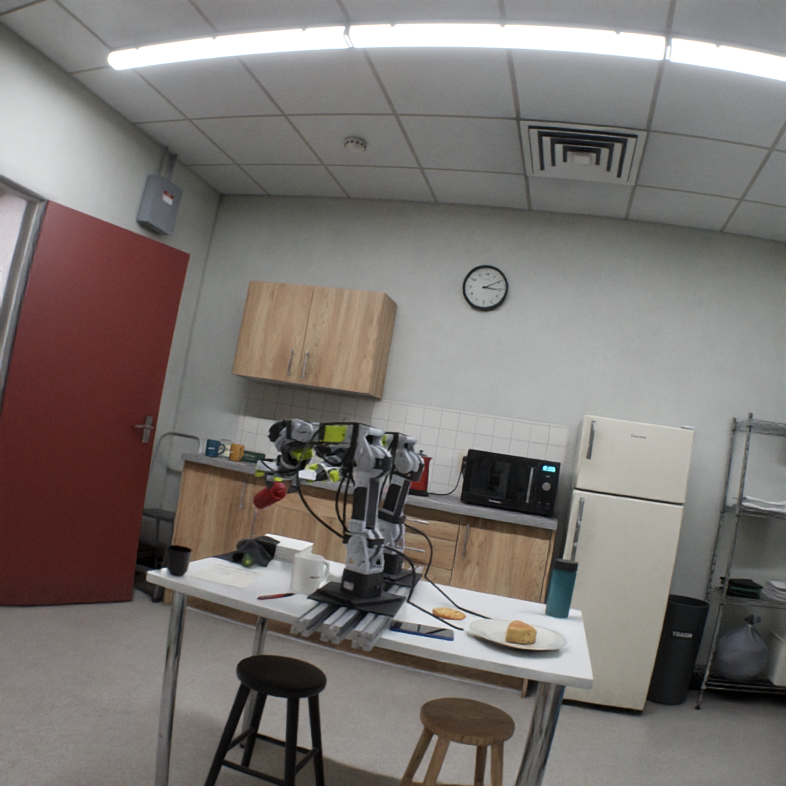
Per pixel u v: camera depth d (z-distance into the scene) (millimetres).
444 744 1525
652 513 2903
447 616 1596
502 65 2390
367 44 2281
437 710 1641
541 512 3199
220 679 2621
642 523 2910
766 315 3403
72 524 3113
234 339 4267
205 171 4041
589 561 2953
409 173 3636
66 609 3026
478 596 1928
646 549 2889
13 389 2804
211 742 2027
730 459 3342
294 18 2271
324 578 1697
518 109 2712
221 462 3494
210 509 3521
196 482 3564
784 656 2855
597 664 2874
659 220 3591
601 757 2310
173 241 3998
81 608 3105
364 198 4149
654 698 3014
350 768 2028
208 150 3690
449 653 1317
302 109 3039
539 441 3666
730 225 3402
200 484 3556
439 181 3679
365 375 3677
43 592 2976
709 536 3348
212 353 4298
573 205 3656
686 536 3384
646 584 2867
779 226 3225
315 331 3791
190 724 2129
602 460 2998
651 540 2888
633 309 3619
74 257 3008
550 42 2063
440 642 1383
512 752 2316
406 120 3003
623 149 2851
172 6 2232
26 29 2379
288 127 3260
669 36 1917
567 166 3134
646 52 1979
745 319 3435
